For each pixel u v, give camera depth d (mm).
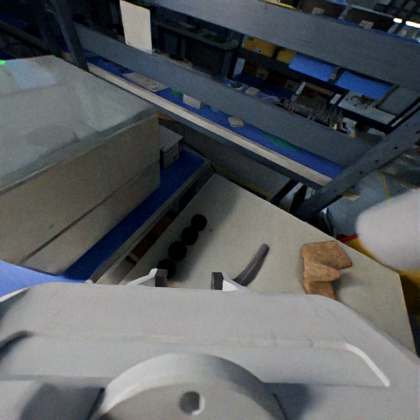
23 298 80
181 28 2165
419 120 418
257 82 2243
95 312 75
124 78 949
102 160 279
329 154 620
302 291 325
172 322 72
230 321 75
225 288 131
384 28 1337
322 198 690
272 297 96
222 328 70
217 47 2042
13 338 61
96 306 79
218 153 2134
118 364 55
